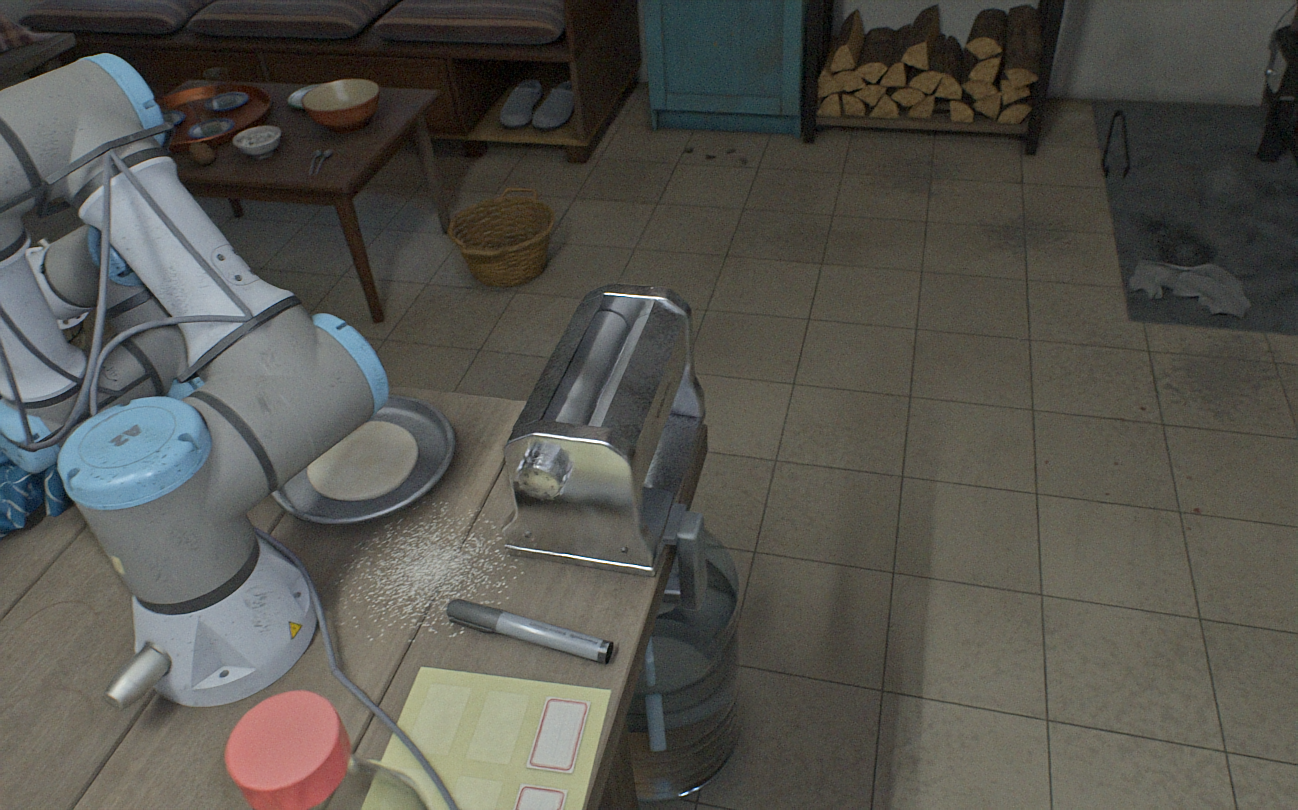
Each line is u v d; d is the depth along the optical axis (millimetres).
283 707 405
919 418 2108
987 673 1627
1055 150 2970
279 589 738
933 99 2987
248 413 684
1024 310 2373
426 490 866
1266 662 1609
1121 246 2549
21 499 862
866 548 1846
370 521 857
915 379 2206
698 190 2929
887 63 2965
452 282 2637
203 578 679
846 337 2339
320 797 393
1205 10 2975
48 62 3050
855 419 2119
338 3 3060
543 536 792
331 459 911
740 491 1979
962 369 2221
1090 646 1654
